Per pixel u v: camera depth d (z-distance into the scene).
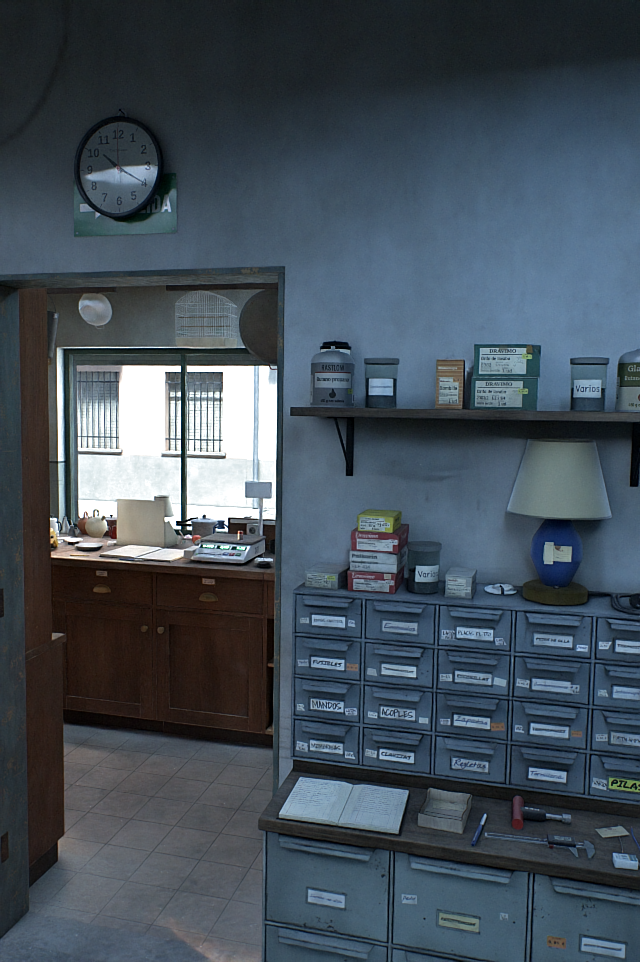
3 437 2.483
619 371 1.773
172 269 2.224
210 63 2.149
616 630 1.775
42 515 2.829
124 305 7.116
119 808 3.415
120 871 2.953
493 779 1.874
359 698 1.941
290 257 2.138
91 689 4.243
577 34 1.913
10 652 2.558
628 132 1.903
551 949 1.655
